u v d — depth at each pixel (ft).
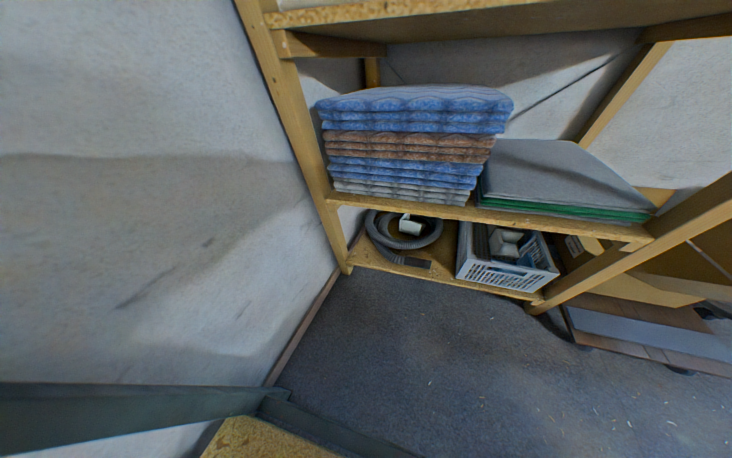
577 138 2.205
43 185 0.590
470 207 1.553
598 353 2.042
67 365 0.713
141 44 0.704
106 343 0.795
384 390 1.879
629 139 2.156
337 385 1.921
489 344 2.144
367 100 1.153
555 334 2.195
